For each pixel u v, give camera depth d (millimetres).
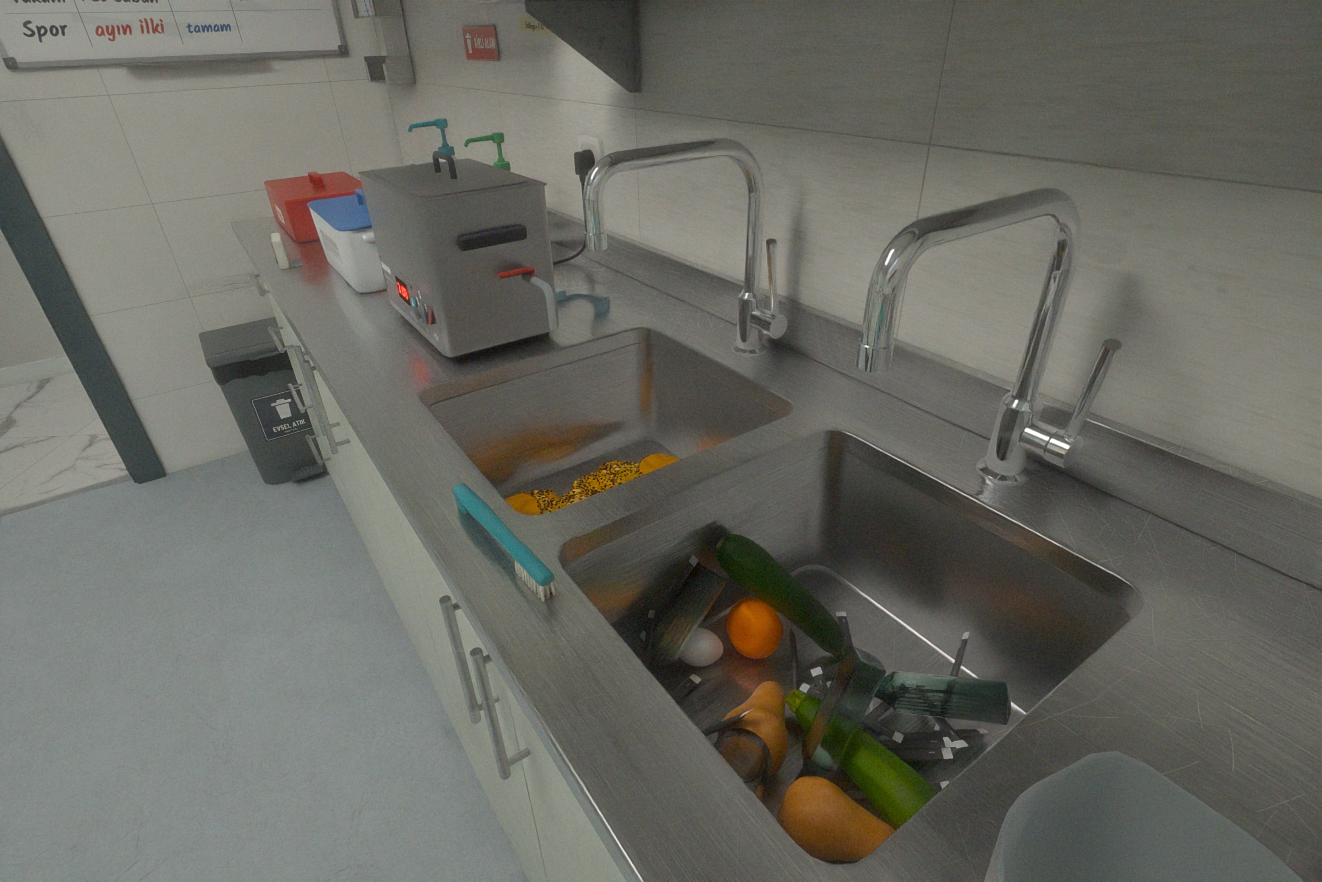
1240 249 553
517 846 1104
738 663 788
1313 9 477
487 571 613
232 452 2509
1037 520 653
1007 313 734
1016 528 658
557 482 1115
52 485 2374
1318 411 544
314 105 2206
